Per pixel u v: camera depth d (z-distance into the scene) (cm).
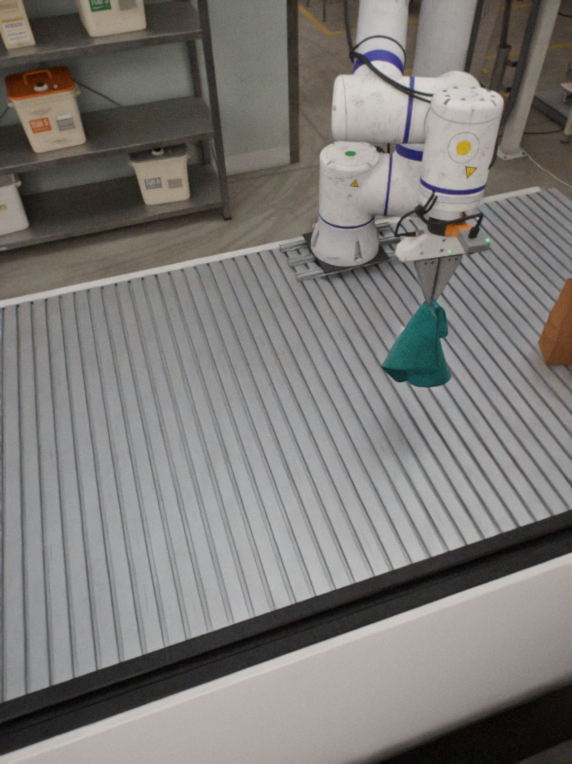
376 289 161.6
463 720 86.8
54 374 143.1
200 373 143.8
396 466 123.2
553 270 166.2
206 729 42.4
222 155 291.0
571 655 73.8
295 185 340.9
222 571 108.8
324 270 163.5
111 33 245.3
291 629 39.1
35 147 268.1
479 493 118.5
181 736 41.6
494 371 140.4
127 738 37.7
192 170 331.5
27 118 257.3
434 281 101.5
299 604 39.5
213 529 114.5
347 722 58.2
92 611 105.6
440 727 84.2
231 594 105.9
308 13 541.7
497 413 133.4
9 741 34.5
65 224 298.3
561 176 340.6
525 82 325.3
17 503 119.4
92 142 276.1
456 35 125.4
